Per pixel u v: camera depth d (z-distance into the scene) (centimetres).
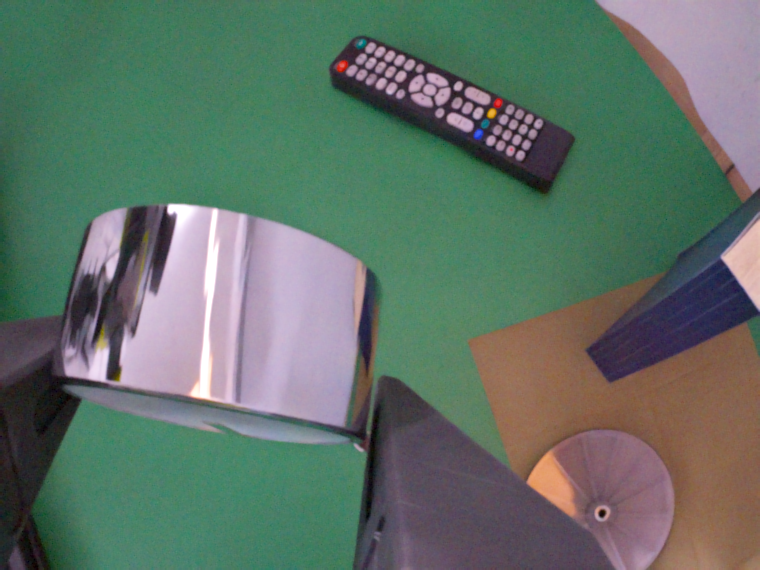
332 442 9.4
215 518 33.0
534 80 42.8
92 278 6.7
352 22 45.2
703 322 22.2
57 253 39.1
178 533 32.6
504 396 35.1
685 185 39.7
